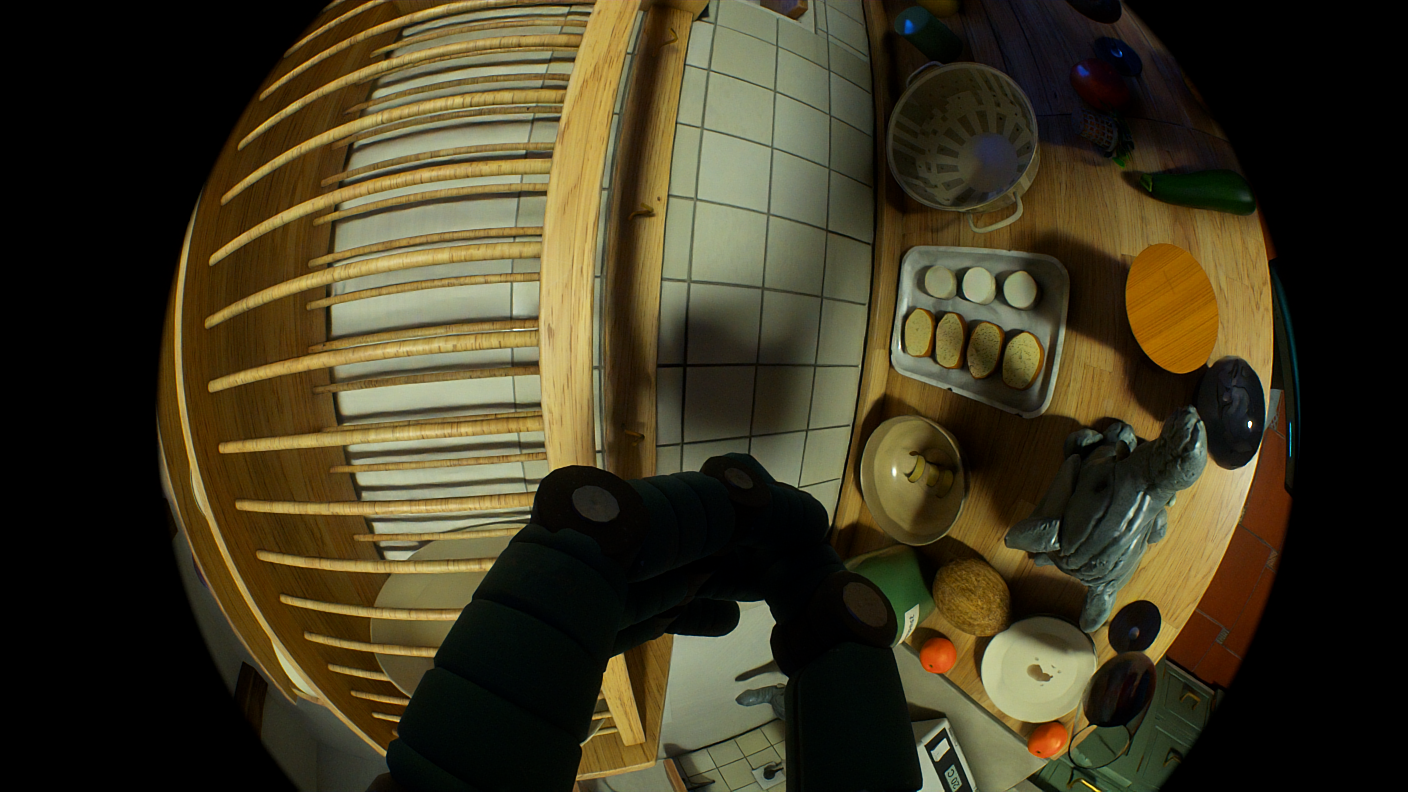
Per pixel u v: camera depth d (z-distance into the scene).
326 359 0.101
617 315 0.359
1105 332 0.239
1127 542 0.118
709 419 0.469
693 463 0.478
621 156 0.303
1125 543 0.119
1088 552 0.147
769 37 0.322
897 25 0.276
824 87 0.385
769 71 0.345
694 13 0.255
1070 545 0.166
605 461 0.422
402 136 0.191
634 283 0.356
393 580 0.244
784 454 0.545
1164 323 0.112
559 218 0.141
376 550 0.291
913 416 0.441
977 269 0.373
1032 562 0.333
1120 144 0.117
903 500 0.524
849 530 0.654
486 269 0.305
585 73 0.116
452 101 0.093
